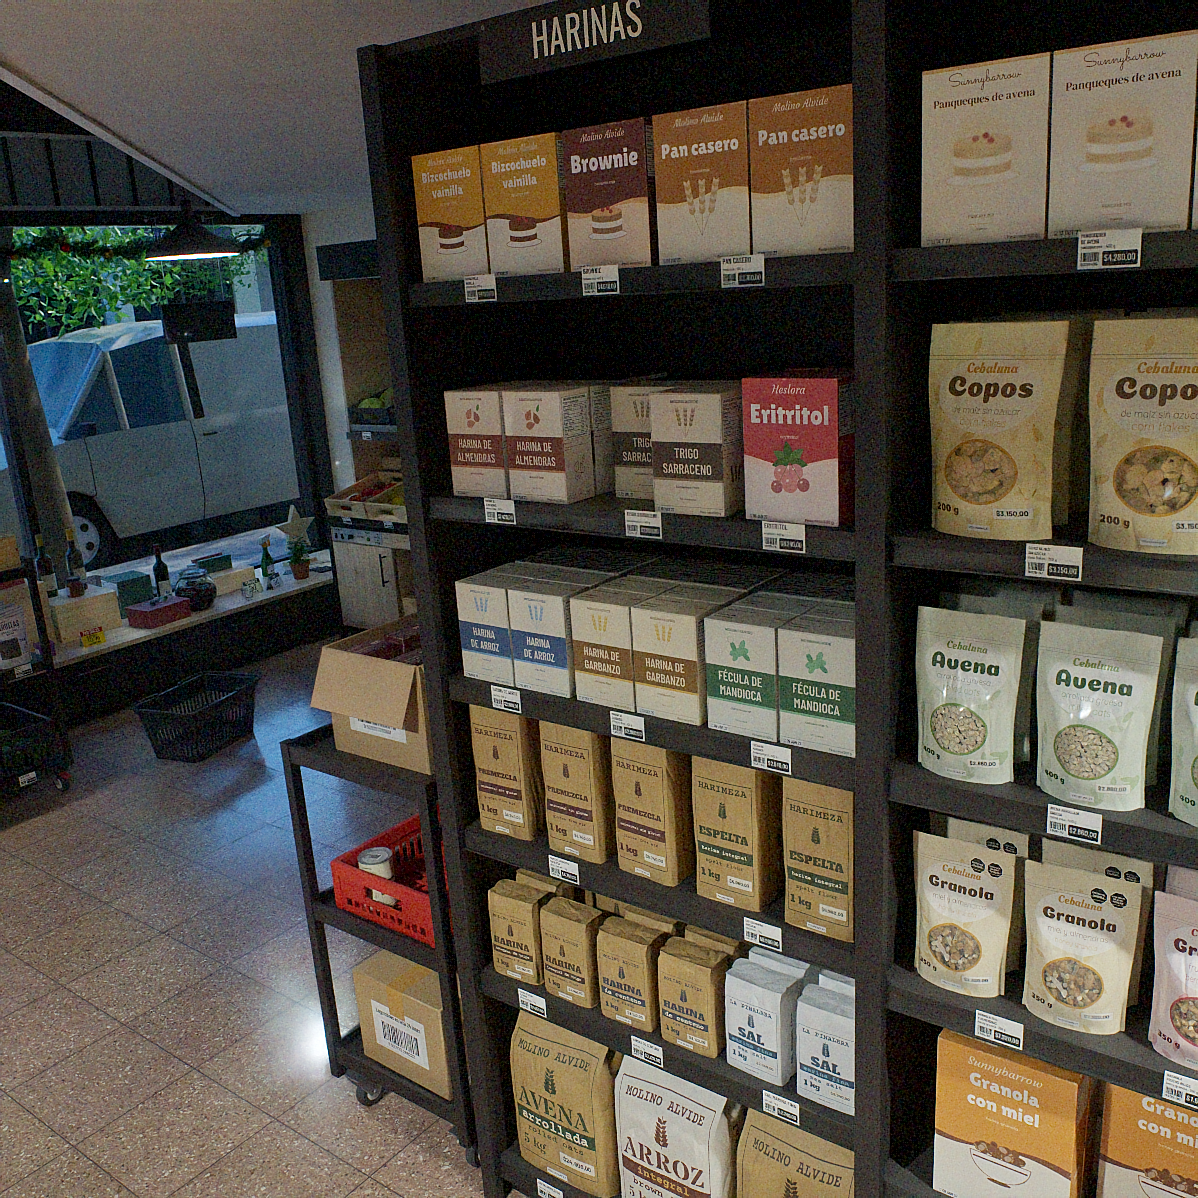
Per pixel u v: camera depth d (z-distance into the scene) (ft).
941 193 4.195
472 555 6.545
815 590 5.676
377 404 19.180
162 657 17.531
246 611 18.681
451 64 5.843
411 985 7.734
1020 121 3.967
